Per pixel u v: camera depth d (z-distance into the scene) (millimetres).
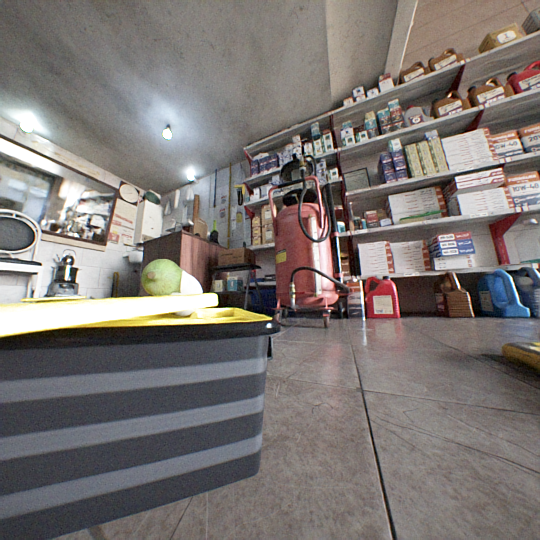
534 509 102
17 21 917
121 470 113
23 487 94
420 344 495
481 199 991
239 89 1416
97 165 2194
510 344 332
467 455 146
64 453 103
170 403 130
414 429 184
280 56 1190
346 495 124
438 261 1042
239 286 1264
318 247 968
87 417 111
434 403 226
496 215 998
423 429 182
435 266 1047
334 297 964
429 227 1236
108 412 116
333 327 857
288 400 262
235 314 337
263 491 130
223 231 2230
